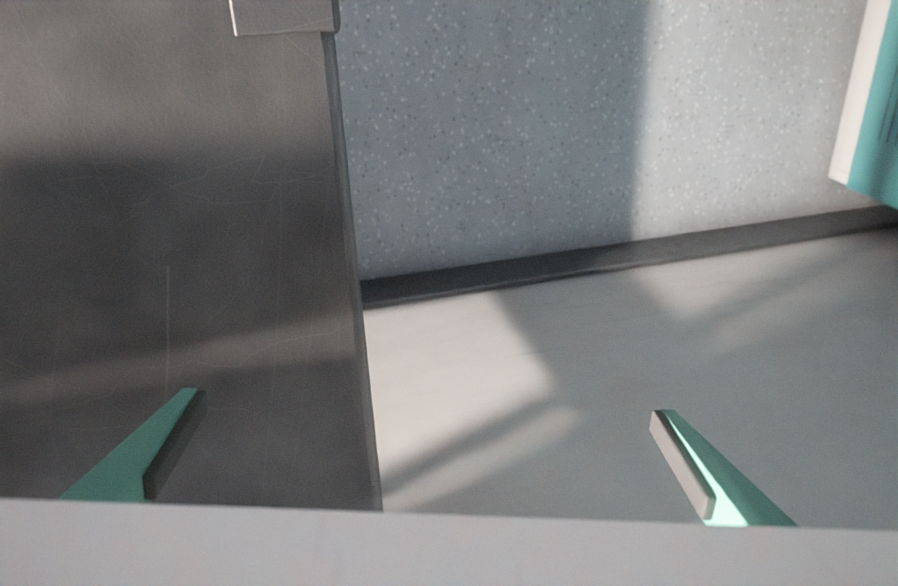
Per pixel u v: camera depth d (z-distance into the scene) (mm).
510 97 1062
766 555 68
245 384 233
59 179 191
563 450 779
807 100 1194
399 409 855
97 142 189
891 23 1081
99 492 112
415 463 770
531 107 1077
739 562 67
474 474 751
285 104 196
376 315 1059
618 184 1176
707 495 127
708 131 1173
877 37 1130
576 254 1191
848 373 886
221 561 63
